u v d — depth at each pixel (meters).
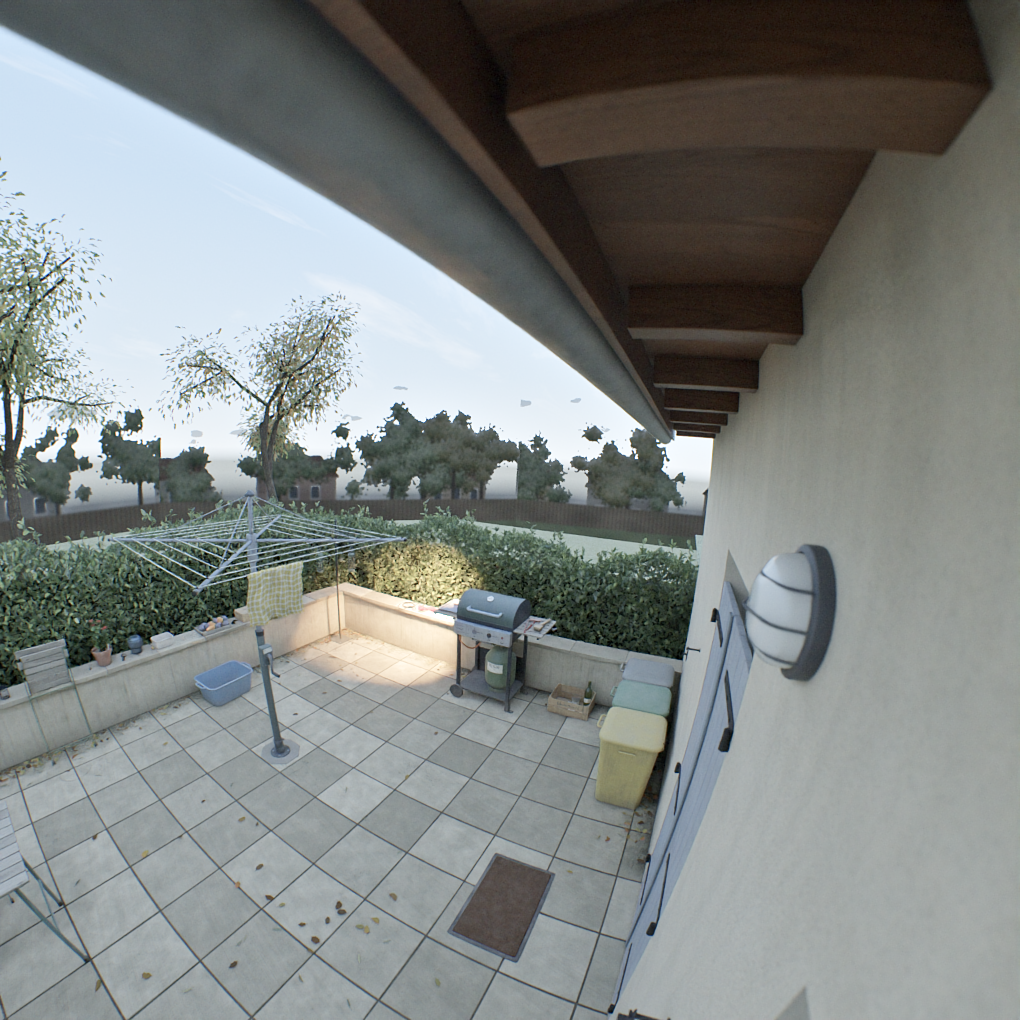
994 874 0.093
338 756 2.826
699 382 1.168
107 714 2.422
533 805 2.528
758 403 1.093
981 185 0.134
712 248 0.525
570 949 1.462
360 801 2.402
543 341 0.672
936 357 0.217
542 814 2.444
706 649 1.800
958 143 0.142
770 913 0.308
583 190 0.431
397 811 2.366
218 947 1.179
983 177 0.130
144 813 1.792
